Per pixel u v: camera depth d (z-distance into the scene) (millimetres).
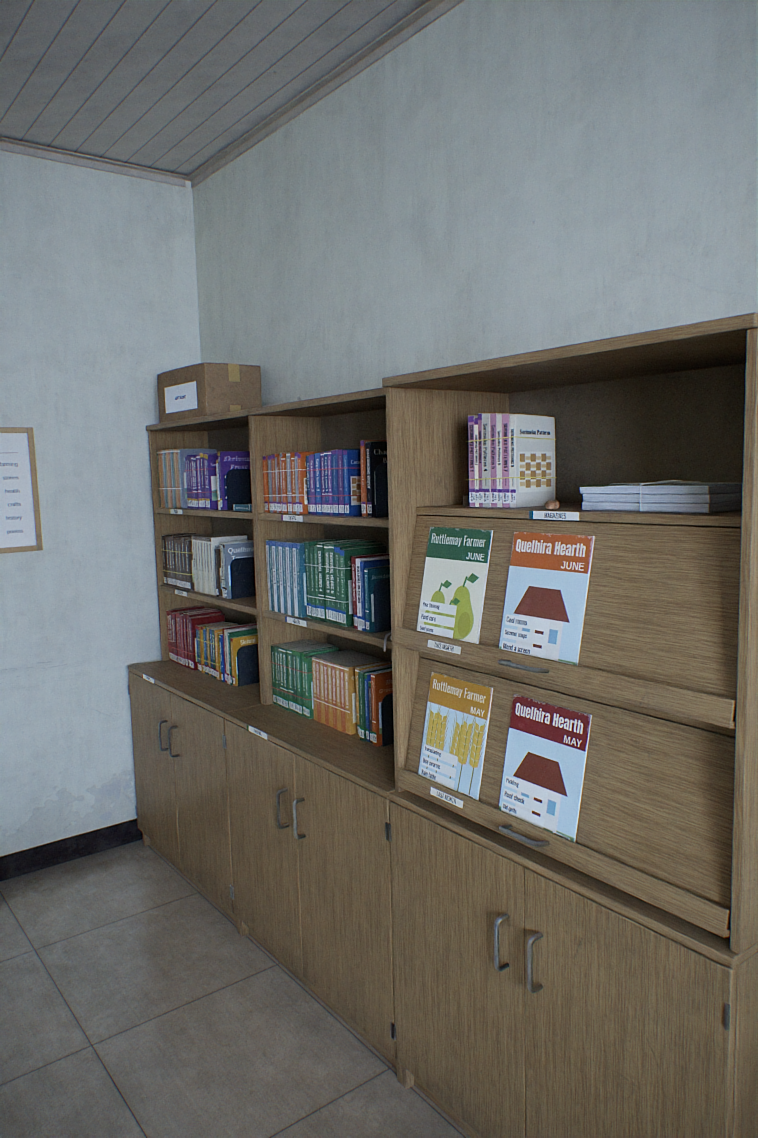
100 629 3430
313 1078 2156
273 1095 2100
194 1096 2103
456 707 1885
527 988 1685
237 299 3287
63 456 3283
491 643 1733
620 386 1855
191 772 2997
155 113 2875
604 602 1515
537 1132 1700
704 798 1393
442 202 2295
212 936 2833
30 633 3261
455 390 2021
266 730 2528
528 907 1660
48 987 2571
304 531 2844
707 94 1654
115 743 3508
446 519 1885
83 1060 2244
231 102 2805
